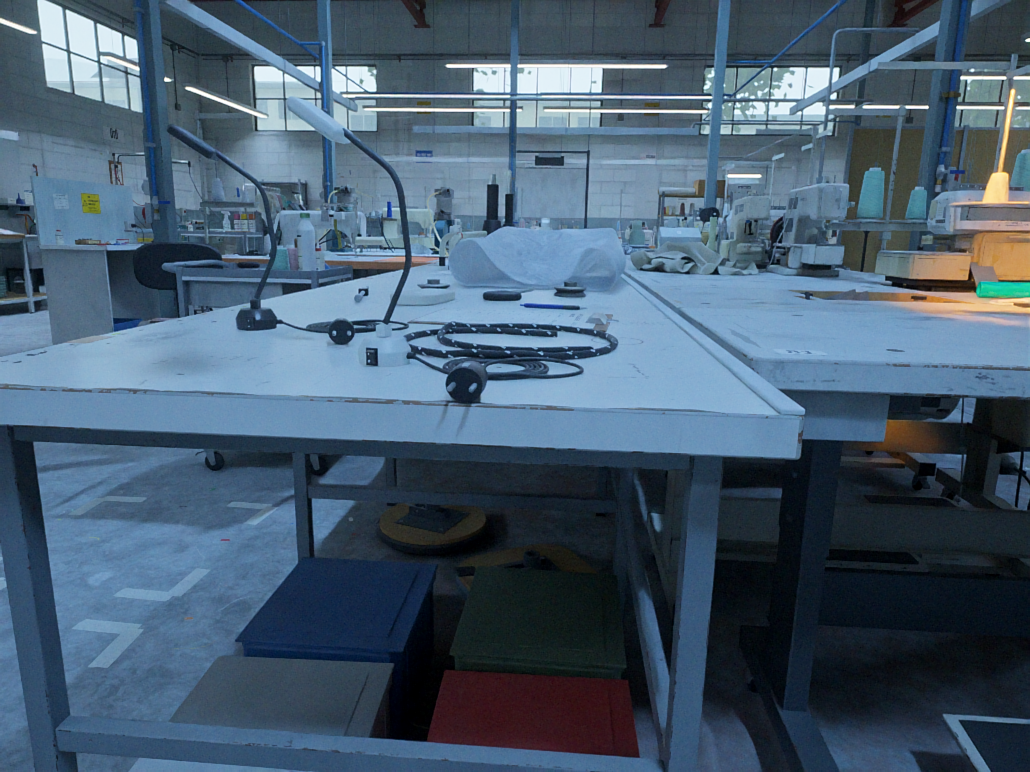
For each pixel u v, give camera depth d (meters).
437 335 0.964
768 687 1.266
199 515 2.274
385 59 11.575
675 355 0.885
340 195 5.030
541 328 1.087
